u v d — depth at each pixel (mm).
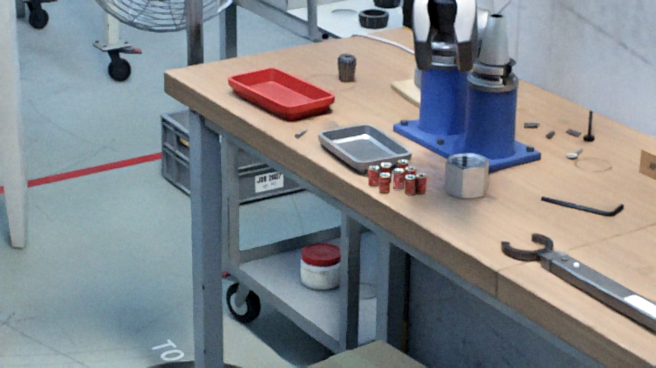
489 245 1961
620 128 2357
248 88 2425
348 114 2401
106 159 4614
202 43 2893
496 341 2793
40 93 5153
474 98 2183
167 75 2578
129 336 3595
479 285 1932
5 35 3793
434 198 2099
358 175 2171
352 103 2448
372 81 2549
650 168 2171
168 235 4117
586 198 2104
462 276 1960
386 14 3027
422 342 3006
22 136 3930
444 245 1981
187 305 3743
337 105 2439
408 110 2421
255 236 4117
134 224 4180
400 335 3004
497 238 1981
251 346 3557
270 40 5725
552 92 2516
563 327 1805
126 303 3749
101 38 5724
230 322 3665
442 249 1986
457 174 2088
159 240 4087
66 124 4884
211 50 5605
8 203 3975
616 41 2362
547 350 2669
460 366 2910
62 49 5597
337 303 3463
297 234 4132
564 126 2363
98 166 4560
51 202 4312
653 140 2311
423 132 2298
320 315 3408
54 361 3482
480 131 2193
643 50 2315
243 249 4041
